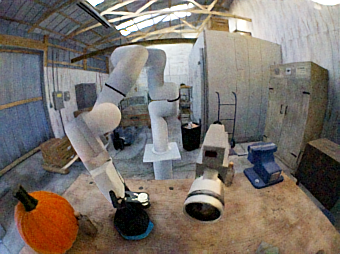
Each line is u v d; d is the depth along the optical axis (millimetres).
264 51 1941
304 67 1002
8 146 1366
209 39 1971
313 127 1130
